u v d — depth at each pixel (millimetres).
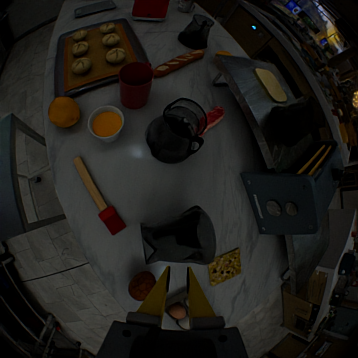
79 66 279
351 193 2369
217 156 420
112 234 296
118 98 350
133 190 338
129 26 370
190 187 383
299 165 376
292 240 338
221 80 472
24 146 856
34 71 879
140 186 345
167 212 357
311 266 380
